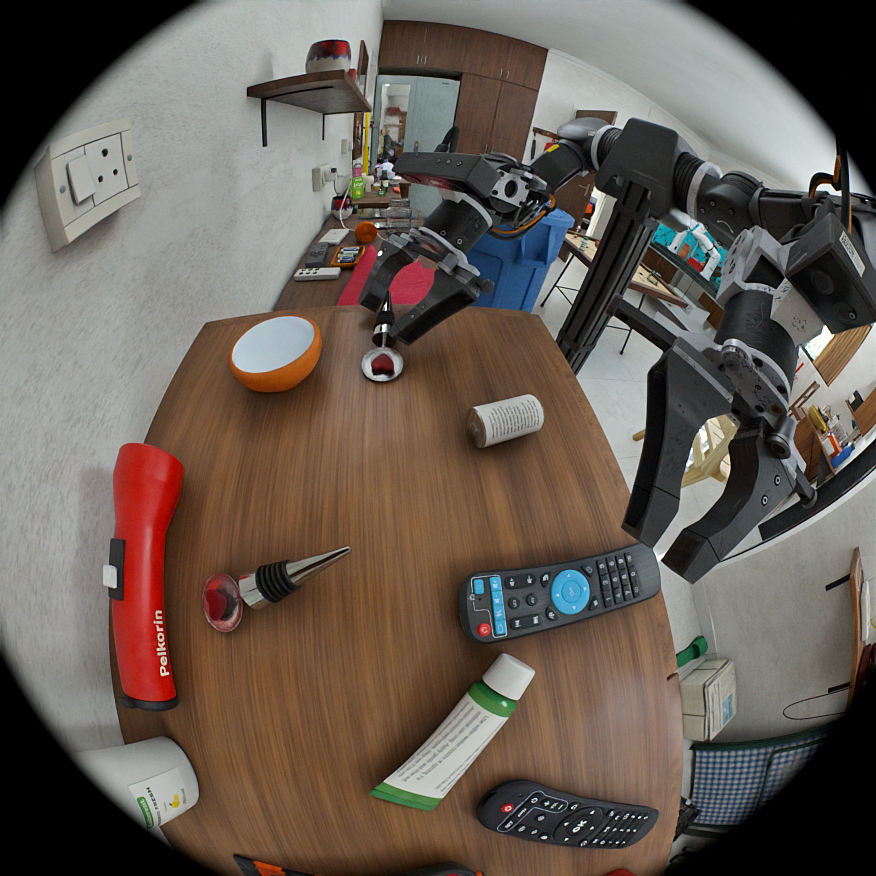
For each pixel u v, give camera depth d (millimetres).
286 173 453
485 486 216
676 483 95
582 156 311
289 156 436
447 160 171
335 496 197
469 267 232
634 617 163
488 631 141
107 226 88
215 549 157
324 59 182
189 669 103
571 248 1456
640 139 207
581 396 293
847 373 892
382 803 76
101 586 99
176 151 125
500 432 216
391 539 185
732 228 180
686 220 265
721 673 559
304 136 478
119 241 110
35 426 57
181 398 223
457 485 214
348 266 626
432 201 2965
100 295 109
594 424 272
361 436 228
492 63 1396
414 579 172
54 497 71
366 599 160
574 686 135
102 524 120
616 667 141
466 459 228
